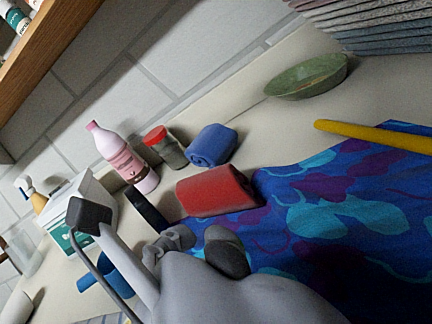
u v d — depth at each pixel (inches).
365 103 9.75
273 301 2.93
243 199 9.19
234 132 13.77
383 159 7.53
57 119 26.04
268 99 15.68
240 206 9.38
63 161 26.77
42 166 28.55
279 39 15.57
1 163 28.83
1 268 37.68
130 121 21.87
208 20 17.29
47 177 28.51
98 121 23.51
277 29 15.57
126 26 20.28
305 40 14.43
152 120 20.89
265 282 3.17
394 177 6.92
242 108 16.74
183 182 11.87
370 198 6.95
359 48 11.72
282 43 14.98
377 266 5.73
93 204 4.54
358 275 5.85
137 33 19.96
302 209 7.87
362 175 7.61
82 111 24.19
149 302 3.66
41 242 28.60
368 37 10.95
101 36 21.56
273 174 9.74
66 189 20.07
